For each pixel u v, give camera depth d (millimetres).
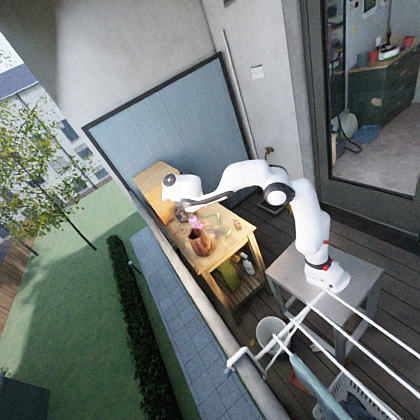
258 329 1483
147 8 1774
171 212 1811
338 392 1276
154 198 1686
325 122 1830
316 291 1122
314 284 1149
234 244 1361
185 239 1586
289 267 1284
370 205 1948
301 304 1733
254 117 2286
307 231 929
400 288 1549
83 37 1653
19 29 1480
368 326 1450
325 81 1651
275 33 1550
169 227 1787
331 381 1332
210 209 1747
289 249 1377
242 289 1767
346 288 1076
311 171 2236
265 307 1828
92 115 1870
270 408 555
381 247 1819
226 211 1643
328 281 1084
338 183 2099
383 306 1510
